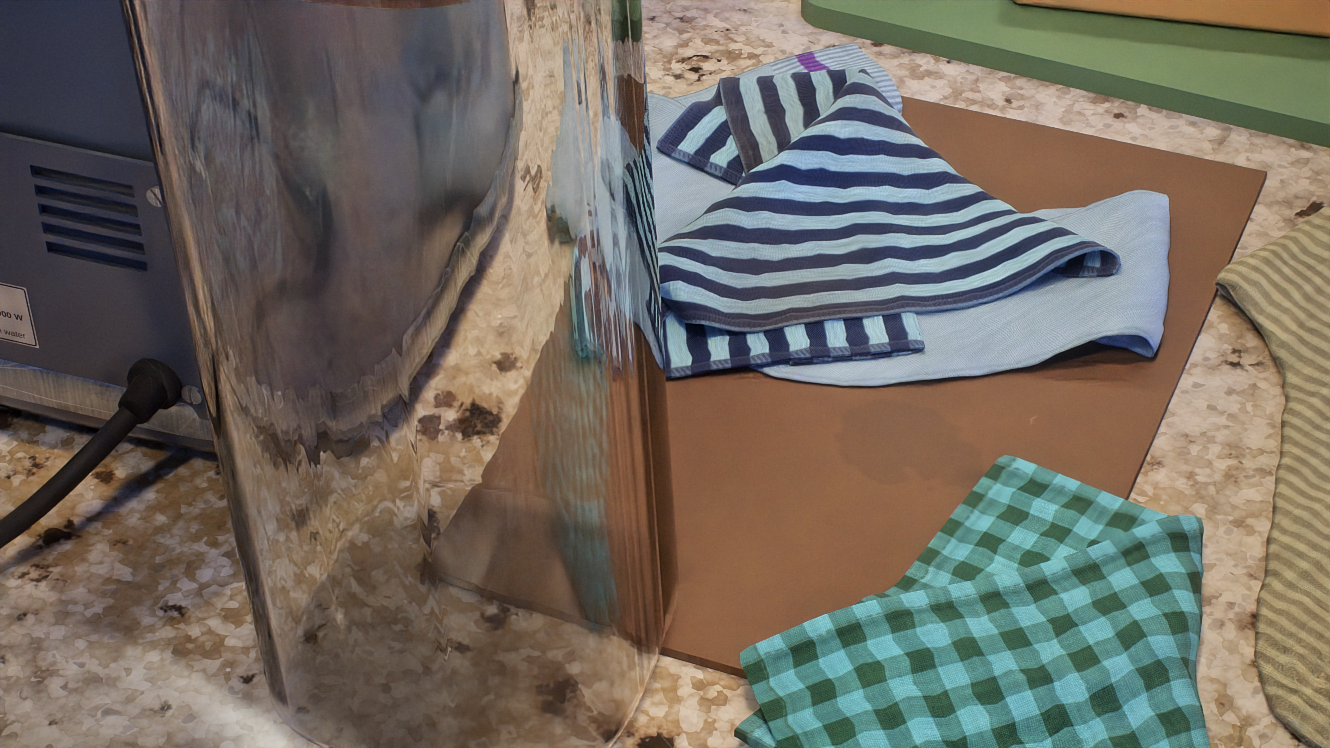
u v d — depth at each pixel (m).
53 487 0.728
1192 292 0.820
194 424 0.751
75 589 0.734
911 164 0.858
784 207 0.838
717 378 0.793
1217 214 0.851
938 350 0.796
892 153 0.858
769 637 0.709
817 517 0.745
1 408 0.795
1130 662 0.682
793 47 0.939
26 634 0.721
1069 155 0.878
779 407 0.782
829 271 0.822
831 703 0.679
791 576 0.727
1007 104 0.908
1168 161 0.874
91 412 0.762
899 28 0.933
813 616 0.715
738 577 0.727
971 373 0.789
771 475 0.759
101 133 0.703
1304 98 0.891
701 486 0.756
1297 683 0.690
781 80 0.882
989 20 0.933
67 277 0.733
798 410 0.781
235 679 0.706
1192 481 0.758
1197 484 0.757
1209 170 0.870
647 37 0.946
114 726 0.694
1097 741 0.672
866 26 0.939
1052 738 0.674
